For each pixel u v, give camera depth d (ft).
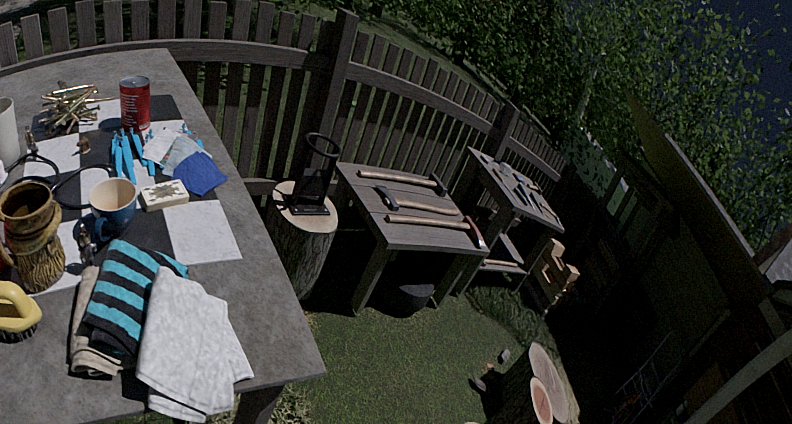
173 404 1.690
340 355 6.119
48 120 2.794
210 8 3.829
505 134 4.962
